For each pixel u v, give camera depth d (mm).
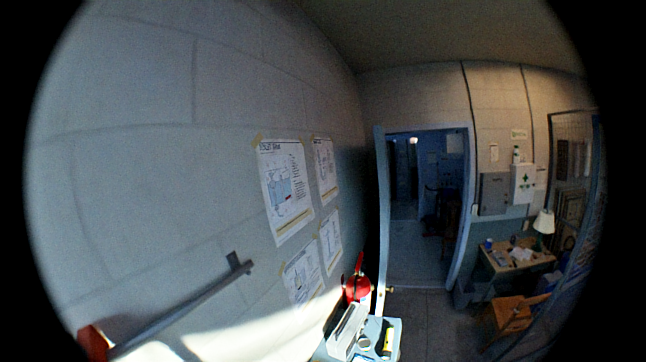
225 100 284
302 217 512
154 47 135
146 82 142
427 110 1285
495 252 928
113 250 99
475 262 1233
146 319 105
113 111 105
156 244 160
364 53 1088
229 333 225
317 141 644
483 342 547
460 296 1080
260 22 349
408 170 5207
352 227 1040
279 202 424
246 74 328
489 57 755
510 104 815
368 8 580
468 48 752
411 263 2193
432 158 3106
